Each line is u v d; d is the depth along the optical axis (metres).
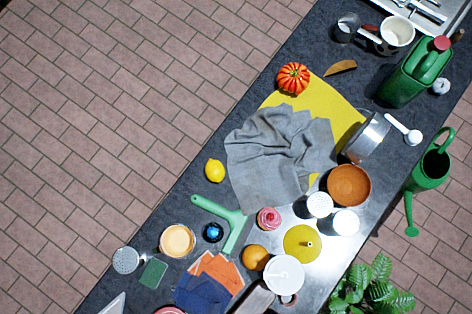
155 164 1.972
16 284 1.849
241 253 1.087
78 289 1.846
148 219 1.105
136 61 2.088
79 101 2.040
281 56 1.210
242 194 1.112
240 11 2.153
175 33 2.123
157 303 1.058
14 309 1.826
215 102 2.043
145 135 2.004
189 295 1.043
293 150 1.113
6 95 2.044
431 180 1.728
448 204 1.939
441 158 1.852
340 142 1.153
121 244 1.890
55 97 2.043
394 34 1.221
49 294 1.840
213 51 2.102
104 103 2.038
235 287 1.038
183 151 1.987
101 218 1.915
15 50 2.097
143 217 1.917
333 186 1.114
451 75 1.200
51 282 1.852
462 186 1.958
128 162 1.974
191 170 1.135
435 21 1.238
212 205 1.095
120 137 2.001
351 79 1.196
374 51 1.216
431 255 1.887
